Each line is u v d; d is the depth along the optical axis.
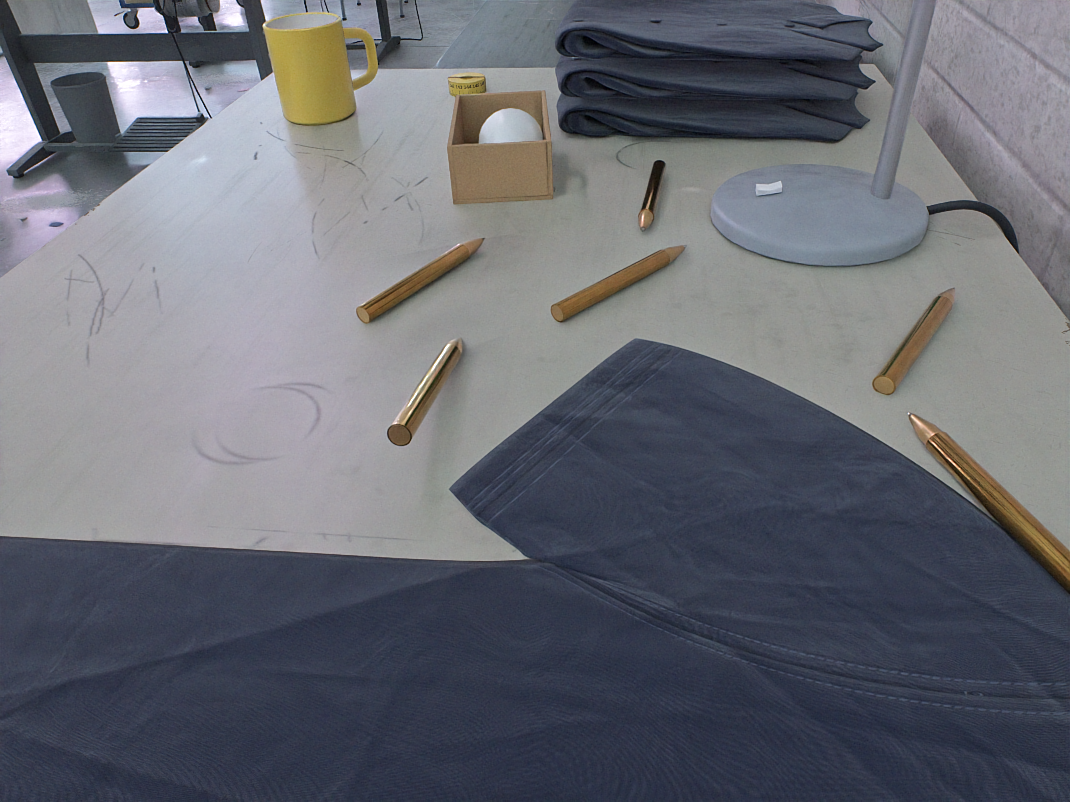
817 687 0.303
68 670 0.323
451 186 0.671
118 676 0.320
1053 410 0.433
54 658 0.328
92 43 3.008
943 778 0.274
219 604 0.348
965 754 0.280
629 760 0.284
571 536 0.371
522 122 0.674
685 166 0.727
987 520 0.369
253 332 0.531
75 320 0.553
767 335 0.502
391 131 0.836
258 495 0.406
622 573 0.352
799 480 0.393
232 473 0.420
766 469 0.400
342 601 0.347
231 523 0.391
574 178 0.716
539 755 0.287
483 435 0.436
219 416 0.459
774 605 0.334
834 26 0.813
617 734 0.292
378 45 4.226
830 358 0.480
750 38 0.752
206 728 0.300
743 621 0.328
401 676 0.315
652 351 0.488
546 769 0.282
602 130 0.793
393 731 0.296
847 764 0.279
